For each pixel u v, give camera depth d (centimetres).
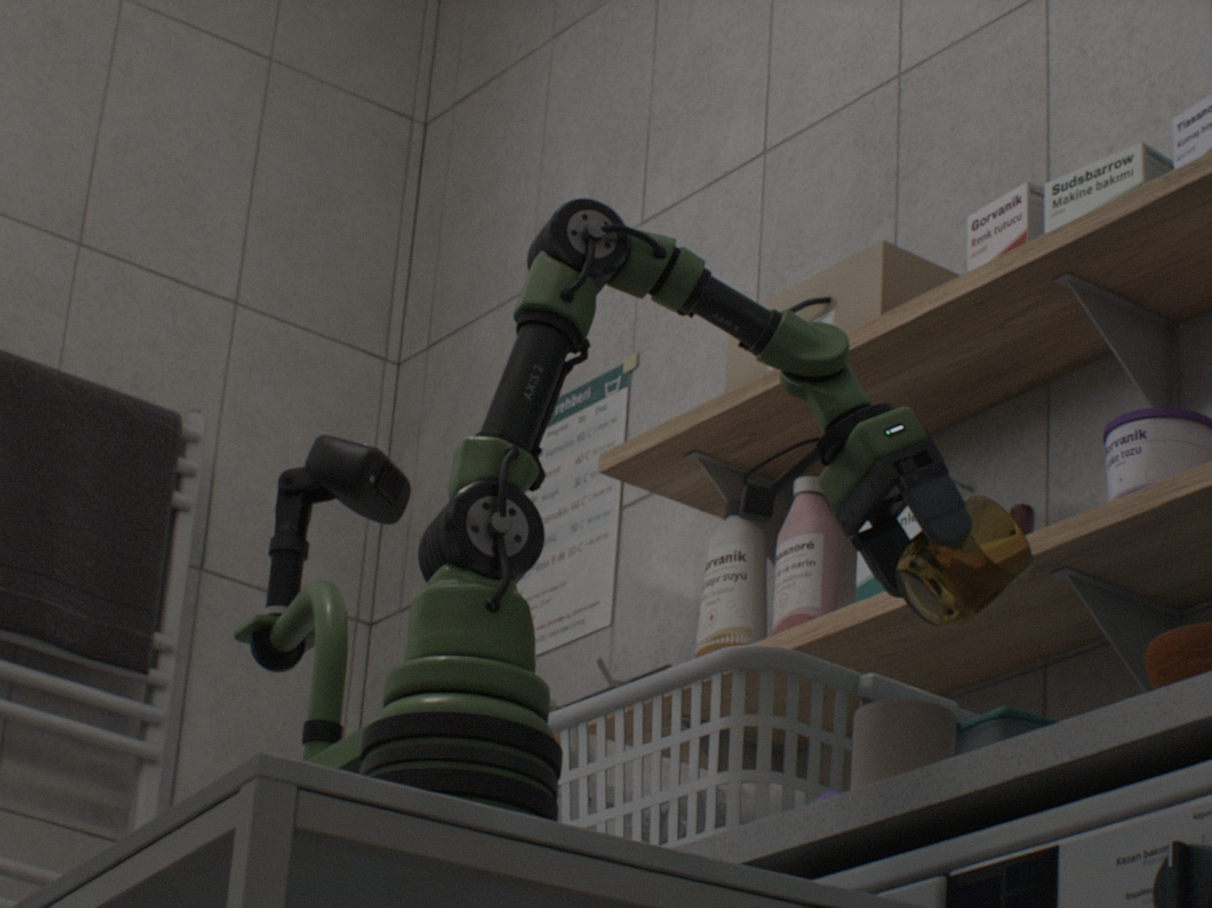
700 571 354.5
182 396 409.2
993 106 334.4
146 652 381.2
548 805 204.5
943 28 346.9
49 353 398.3
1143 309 294.8
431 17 457.4
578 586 374.9
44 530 377.1
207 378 412.6
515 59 432.7
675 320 375.8
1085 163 317.7
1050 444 308.6
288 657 246.5
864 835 221.1
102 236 409.1
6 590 371.8
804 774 325.9
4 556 373.3
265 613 248.5
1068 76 324.6
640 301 384.0
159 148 419.3
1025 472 310.7
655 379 375.4
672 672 263.2
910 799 215.6
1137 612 282.0
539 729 205.9
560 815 362.9
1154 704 197.6
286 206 429.8
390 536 419.7
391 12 452.9
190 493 396.1
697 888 185.8
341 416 424.5
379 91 446.7
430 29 456.5
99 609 379.7
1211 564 273.7
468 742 202.6
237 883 172.0
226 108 428.6
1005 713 244.0
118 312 407.0
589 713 272.2
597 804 268.7
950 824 217.3
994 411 318.0
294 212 430.3
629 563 367.6
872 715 226.9
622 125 401.5
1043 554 274.4
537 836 181.4
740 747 255.2
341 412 424.7
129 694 389.9
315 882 193.5
